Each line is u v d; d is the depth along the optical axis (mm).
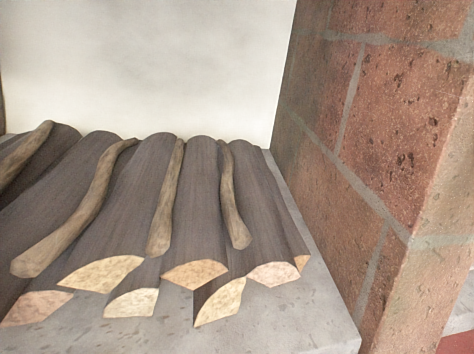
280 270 332
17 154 388
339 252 399
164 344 285
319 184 483
